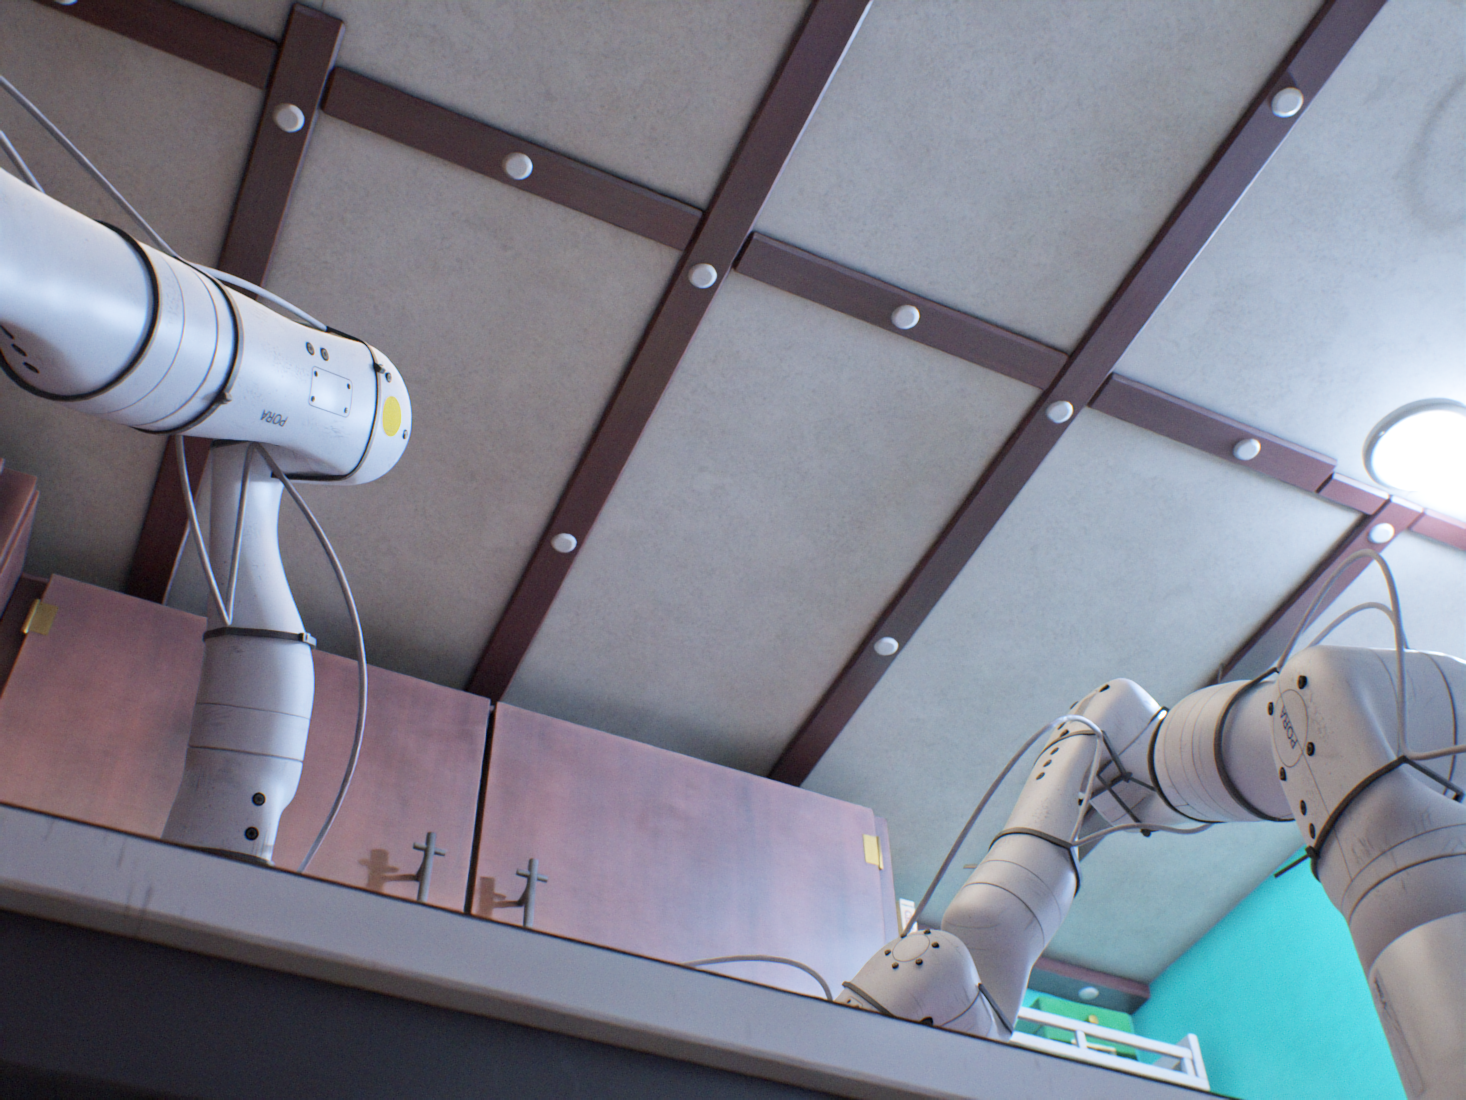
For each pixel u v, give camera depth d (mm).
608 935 1832
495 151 1568
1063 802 1190
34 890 424
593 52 1514
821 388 1776
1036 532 1922
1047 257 1669
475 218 1629
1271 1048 2265
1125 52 1521
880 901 2045
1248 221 1644
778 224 1639
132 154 1577
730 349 1740
